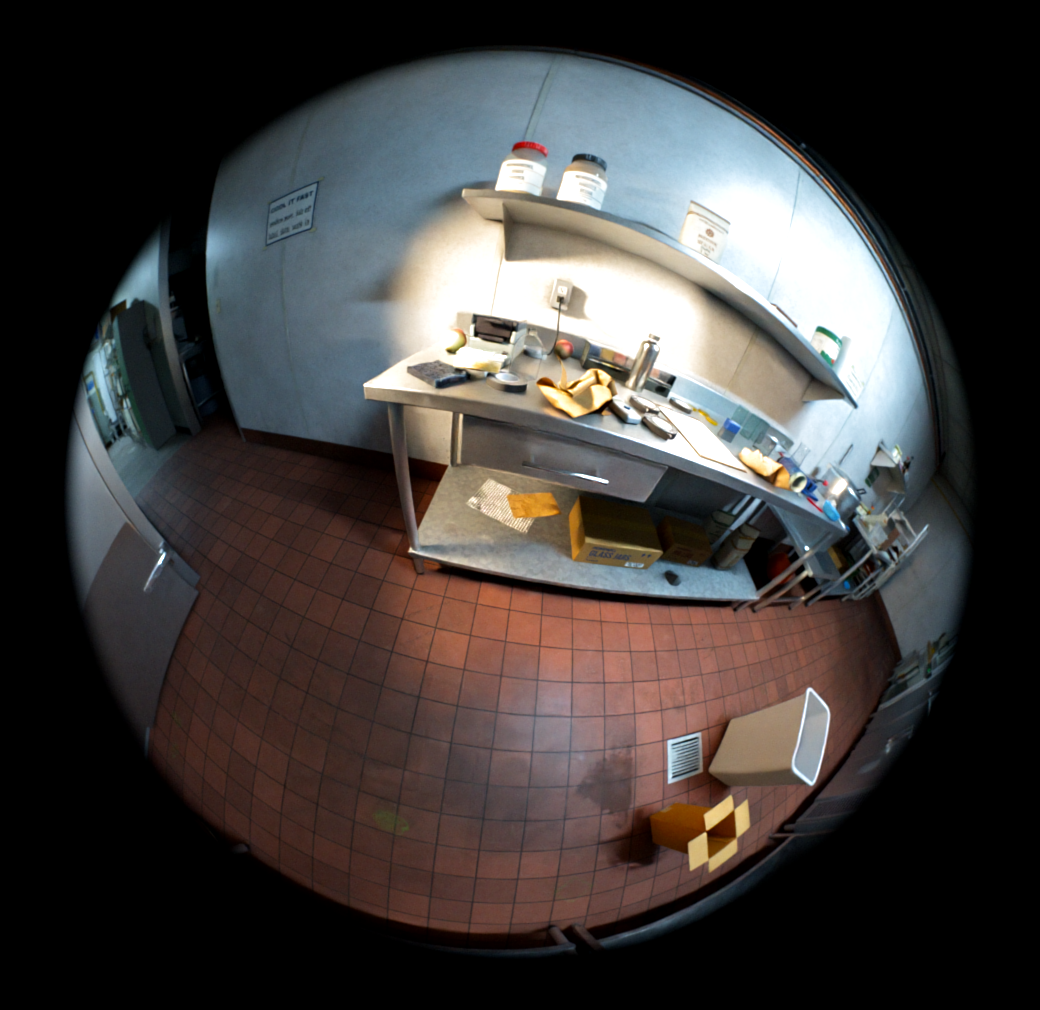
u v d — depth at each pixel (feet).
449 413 4.160
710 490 4.718
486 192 1.316
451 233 2.188
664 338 2.945
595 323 2.976
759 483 1.887
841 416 2.736
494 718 2.516
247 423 4.340
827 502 2.079
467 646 3.139
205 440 4.307
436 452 4.747
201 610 1.899
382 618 3.105
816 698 1.373
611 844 1.229
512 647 3.255
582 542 3.440
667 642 3.622
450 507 3.934
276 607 2.622
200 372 3.988
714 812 0.912
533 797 1.800
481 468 4.752
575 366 2.911
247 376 3.437
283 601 2.730
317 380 3.700
